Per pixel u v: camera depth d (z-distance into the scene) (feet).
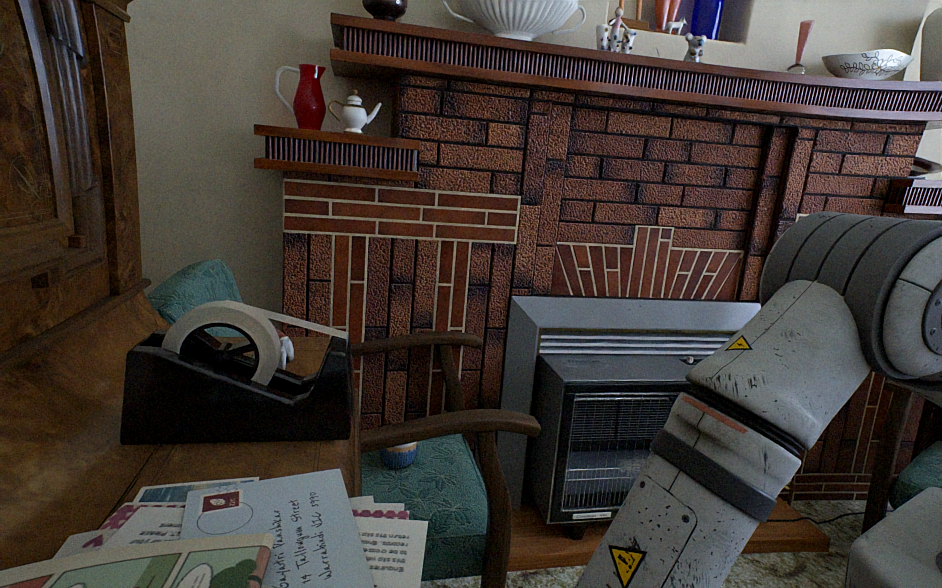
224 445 1.840
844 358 1.110
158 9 4.716
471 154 4.774
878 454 5.094
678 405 1.181
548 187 5.060
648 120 5.193
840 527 6.084
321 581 1.161
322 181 4.566
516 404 5.322
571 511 5.036
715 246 5.645
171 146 4.949
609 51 4.640
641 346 5.538
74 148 2.004
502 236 4.999
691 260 5.620
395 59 4.293
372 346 4.790
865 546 2.144
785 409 1.053
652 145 5.254
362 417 5.093
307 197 4.568
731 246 5.685
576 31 5.161
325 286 4.755
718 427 1.080
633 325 5.365
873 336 1.094
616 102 4.951
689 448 1.118
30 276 1.773
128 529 1.291
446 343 4.924
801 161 5.486
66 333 1.977
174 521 1.319
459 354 5.165
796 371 1.080
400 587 1.172
